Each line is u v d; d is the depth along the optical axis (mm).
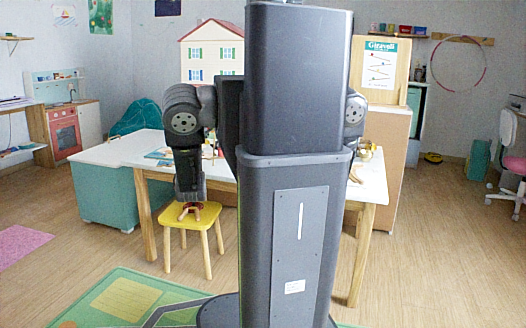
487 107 3193
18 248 1667
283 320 722
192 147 777
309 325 753
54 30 3002
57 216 2060
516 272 1591
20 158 2850
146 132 2464
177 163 811
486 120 3237
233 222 2121
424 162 3439
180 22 3918
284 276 676
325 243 680
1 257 1578
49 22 2928
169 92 710
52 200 2284
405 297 1451
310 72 562
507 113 2117
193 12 3829
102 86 3820
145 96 4410
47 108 2863
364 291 1502
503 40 2939
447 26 3071
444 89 3283
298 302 715
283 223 630
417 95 2972
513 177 2722
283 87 558
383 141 1831
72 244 1763
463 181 2918
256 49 530
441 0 3007
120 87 4145
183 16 3882
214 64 2009
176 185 920
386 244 1899
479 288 1483
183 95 692
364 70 1817
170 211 1578
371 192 1206
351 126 833
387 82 1800
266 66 538
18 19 2619
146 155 1517
